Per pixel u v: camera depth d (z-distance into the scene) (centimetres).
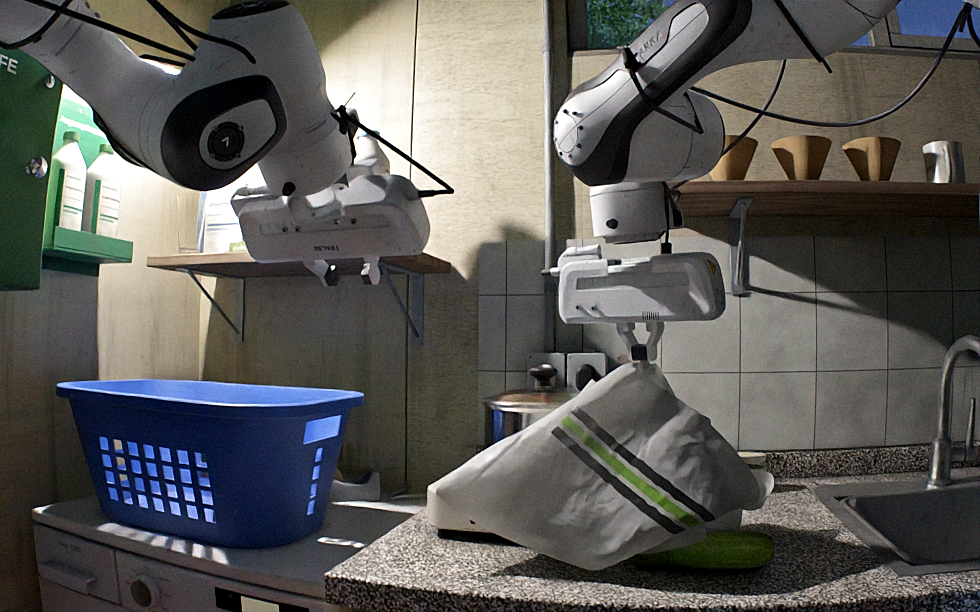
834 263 112.7
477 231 131.7
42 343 100.9
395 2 140.8
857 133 113.5
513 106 131.8
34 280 84.7
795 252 114.8
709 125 60.7
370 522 104.5
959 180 94.6
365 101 140.5
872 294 110.3
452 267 132.5
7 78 76.9
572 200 127.3
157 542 83.6
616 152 56.6
